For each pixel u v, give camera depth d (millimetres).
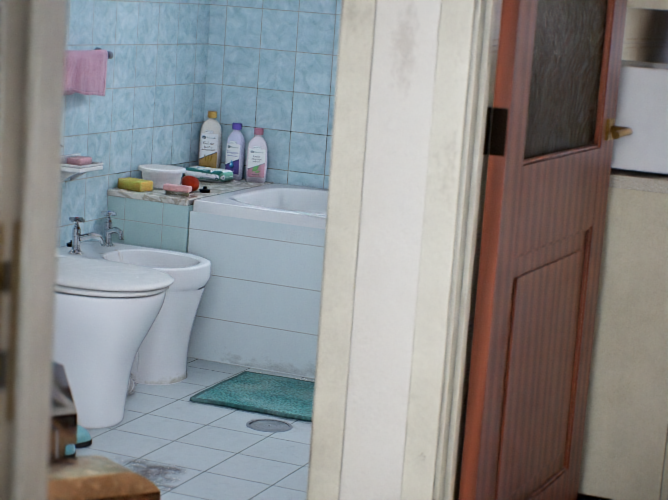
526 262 3204
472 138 2888
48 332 1469
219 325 5389
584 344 3681
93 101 5319
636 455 3850
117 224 5487
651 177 3789
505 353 3155
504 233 3010
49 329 1470
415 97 2897
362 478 3035
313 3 5856
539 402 3412
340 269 2984
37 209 1405
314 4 5855
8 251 1390
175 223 5399
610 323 3834
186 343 5114
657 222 3759
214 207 5336
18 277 1411
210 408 4821
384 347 2983
